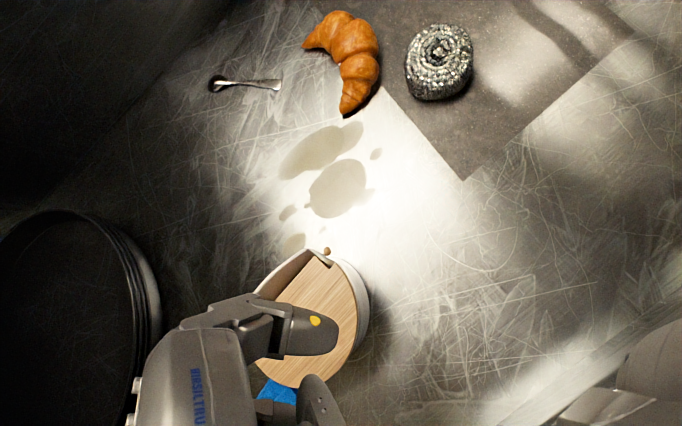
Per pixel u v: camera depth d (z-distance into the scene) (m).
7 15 0.408
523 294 0.391
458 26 0.419
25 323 0.567
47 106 0.512
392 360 0.422
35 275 0.575
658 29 0.387
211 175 0.534
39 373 0.544
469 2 0.453
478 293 0.404
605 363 0.331
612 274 0.369
